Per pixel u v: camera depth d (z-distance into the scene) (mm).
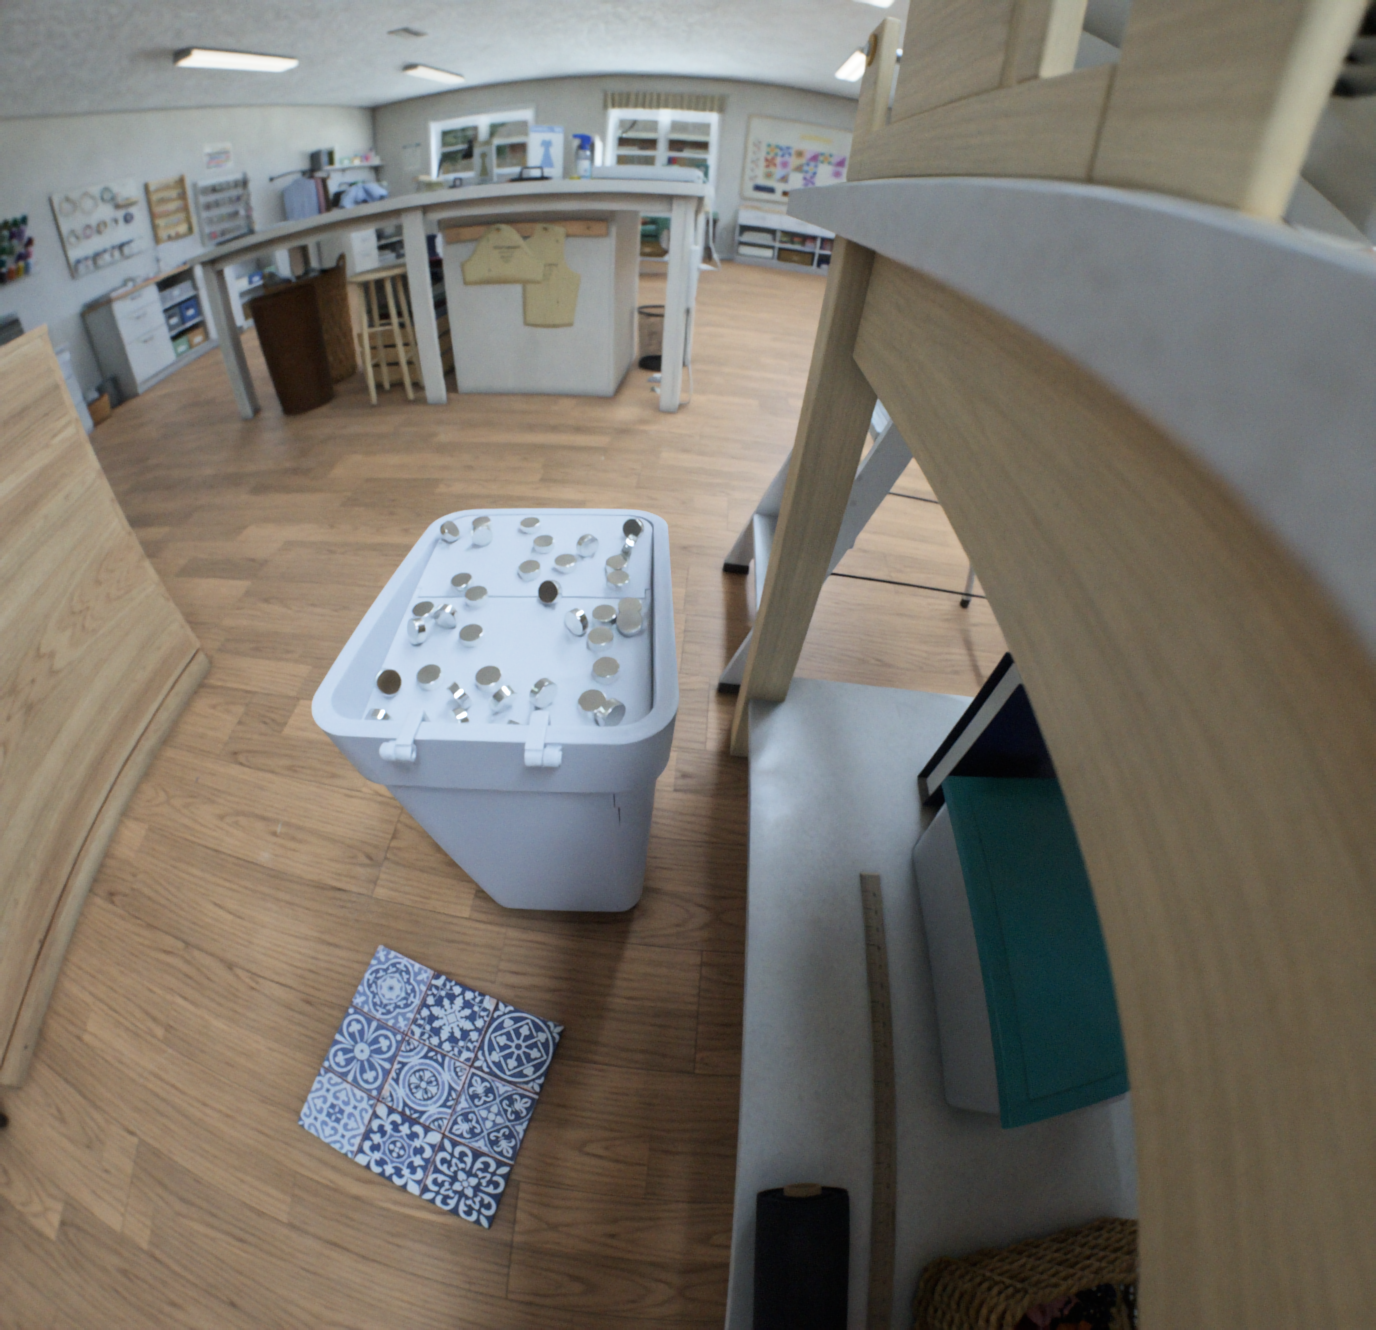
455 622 499
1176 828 110
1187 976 93
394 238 5560
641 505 1609
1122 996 114
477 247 1660
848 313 455
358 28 1751
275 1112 529
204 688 1021
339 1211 455
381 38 2053
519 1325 393
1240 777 91
